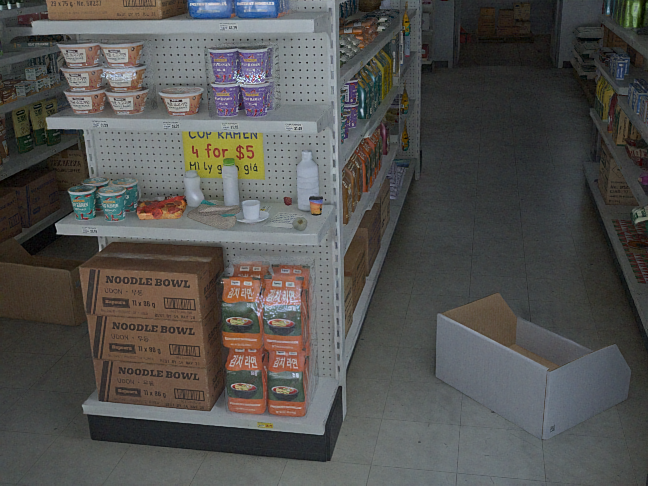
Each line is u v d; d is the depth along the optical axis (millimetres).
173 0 2581
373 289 4014
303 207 2796
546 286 4355
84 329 3999
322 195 2885
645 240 4463
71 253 5001
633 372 3478
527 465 2883
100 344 2924
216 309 2941
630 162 4462
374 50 3829
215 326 2942
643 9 4713
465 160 6872
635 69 5256
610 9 5251
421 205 5736
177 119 2575
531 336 3637
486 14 15084
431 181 6300
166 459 2969
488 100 9390
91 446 3058
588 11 11250
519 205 5683
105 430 3060
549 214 5483
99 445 3063
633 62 5382
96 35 2833
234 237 2644
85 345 3837
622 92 4662
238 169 2909
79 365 3655
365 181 3916
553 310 4073
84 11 2531
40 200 5029
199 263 2834
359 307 3737
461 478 2823
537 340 3611
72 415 3264
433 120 8424
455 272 4568
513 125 8108
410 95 6149
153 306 2820
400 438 3058
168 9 2543
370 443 3033
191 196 2870
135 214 2819
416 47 6016
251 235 2630
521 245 4944
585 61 9744
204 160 2921
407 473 2857
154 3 2482
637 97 4175
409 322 3985
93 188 2757
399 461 2923
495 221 5374
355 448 3005
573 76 10850
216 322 2950
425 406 3264
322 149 2825
